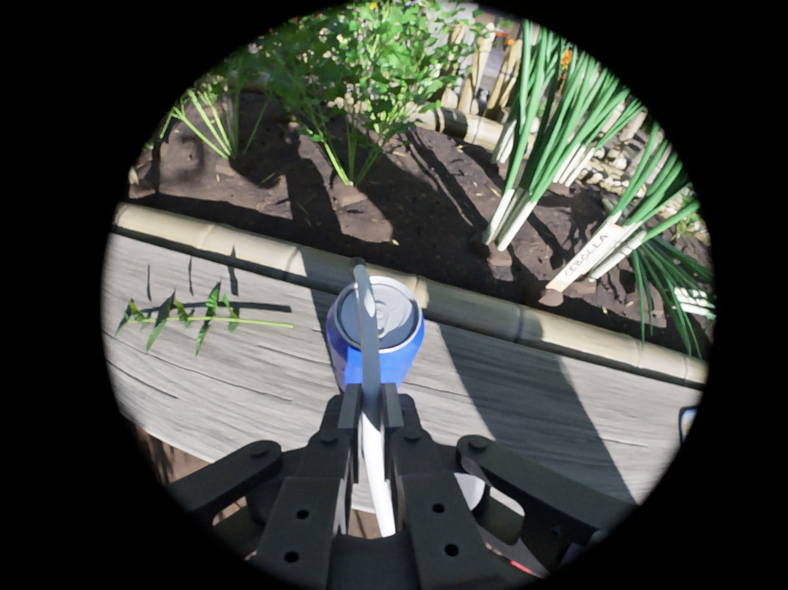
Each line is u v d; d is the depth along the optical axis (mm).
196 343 250
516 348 311
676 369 343
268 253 328
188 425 210
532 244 474
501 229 416
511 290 414
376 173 515
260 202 423
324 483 52
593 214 576
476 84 702
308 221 408
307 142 534
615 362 340
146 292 266
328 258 339
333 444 72
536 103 265
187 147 474
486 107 752
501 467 65
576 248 498
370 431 111
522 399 278
